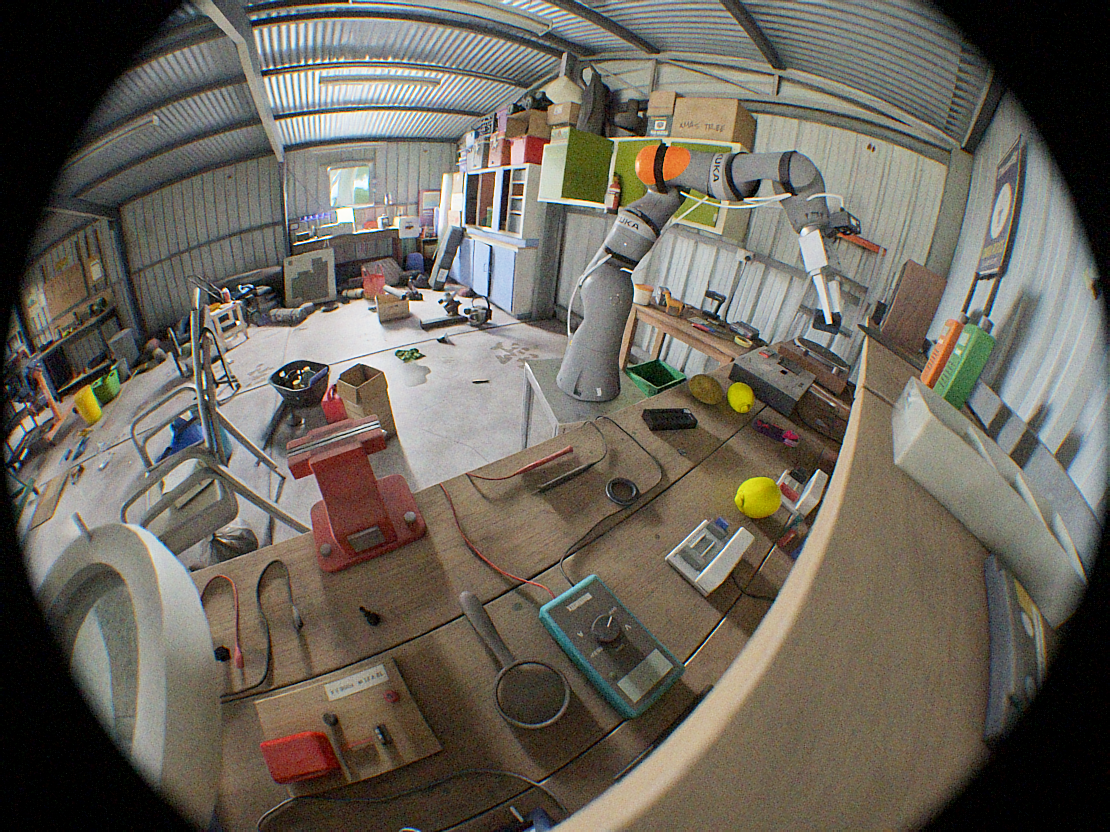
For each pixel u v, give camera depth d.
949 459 0.081
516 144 2.441
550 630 0.314
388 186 3.950
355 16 0.786
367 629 0.285
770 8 0.451
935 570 0.057
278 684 0.188
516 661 0.282
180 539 0.559
